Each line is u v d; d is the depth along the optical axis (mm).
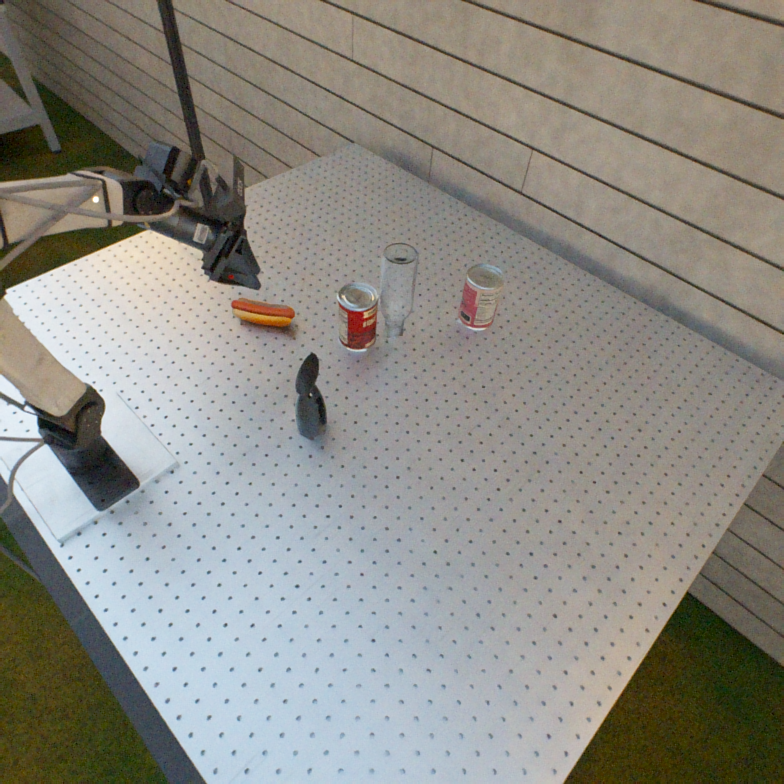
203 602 754
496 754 661
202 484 867
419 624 751
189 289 1150
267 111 1943
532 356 1080
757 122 935
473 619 759
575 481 906
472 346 1088
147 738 655
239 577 778
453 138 1416
